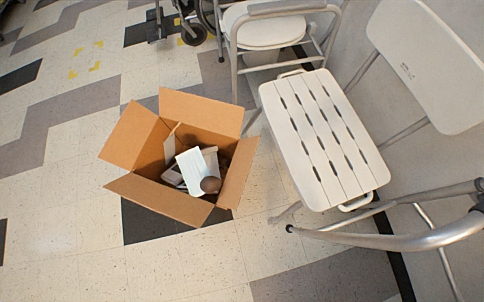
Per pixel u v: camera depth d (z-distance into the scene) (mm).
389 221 823
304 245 898
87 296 819
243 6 878
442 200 536
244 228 939
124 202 1003
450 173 495
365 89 798
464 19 350
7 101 1346
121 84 1319
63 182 1054
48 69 1448
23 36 1719
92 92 1307
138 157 743
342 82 946
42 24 1767
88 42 1540
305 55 1239
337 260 863
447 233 194
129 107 709
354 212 944
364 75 780
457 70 321
